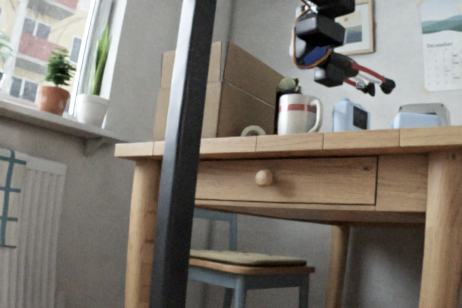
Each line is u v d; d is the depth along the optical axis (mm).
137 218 1060
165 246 589
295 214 1087
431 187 683
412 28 1965
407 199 722
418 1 1965
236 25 2607
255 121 1119
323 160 827
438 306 635
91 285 1817
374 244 1896
